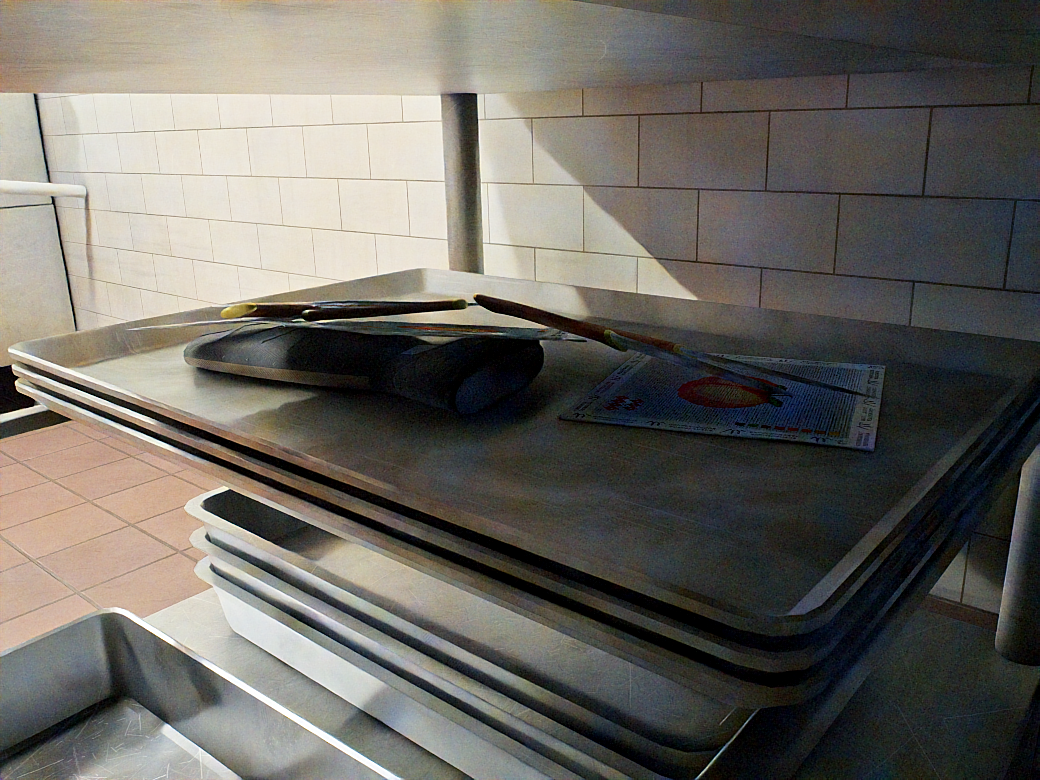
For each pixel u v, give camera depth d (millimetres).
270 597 719
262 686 717
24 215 1942
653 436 516
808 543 381
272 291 1508
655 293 1006
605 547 383
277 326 690
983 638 756
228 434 477
